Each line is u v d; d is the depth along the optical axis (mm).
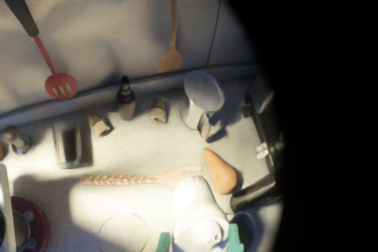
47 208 592
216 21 292
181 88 513
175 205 246
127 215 508
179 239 199
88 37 401
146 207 493
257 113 364
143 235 479
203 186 223
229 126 431
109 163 557
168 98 525
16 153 651
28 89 554
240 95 422
